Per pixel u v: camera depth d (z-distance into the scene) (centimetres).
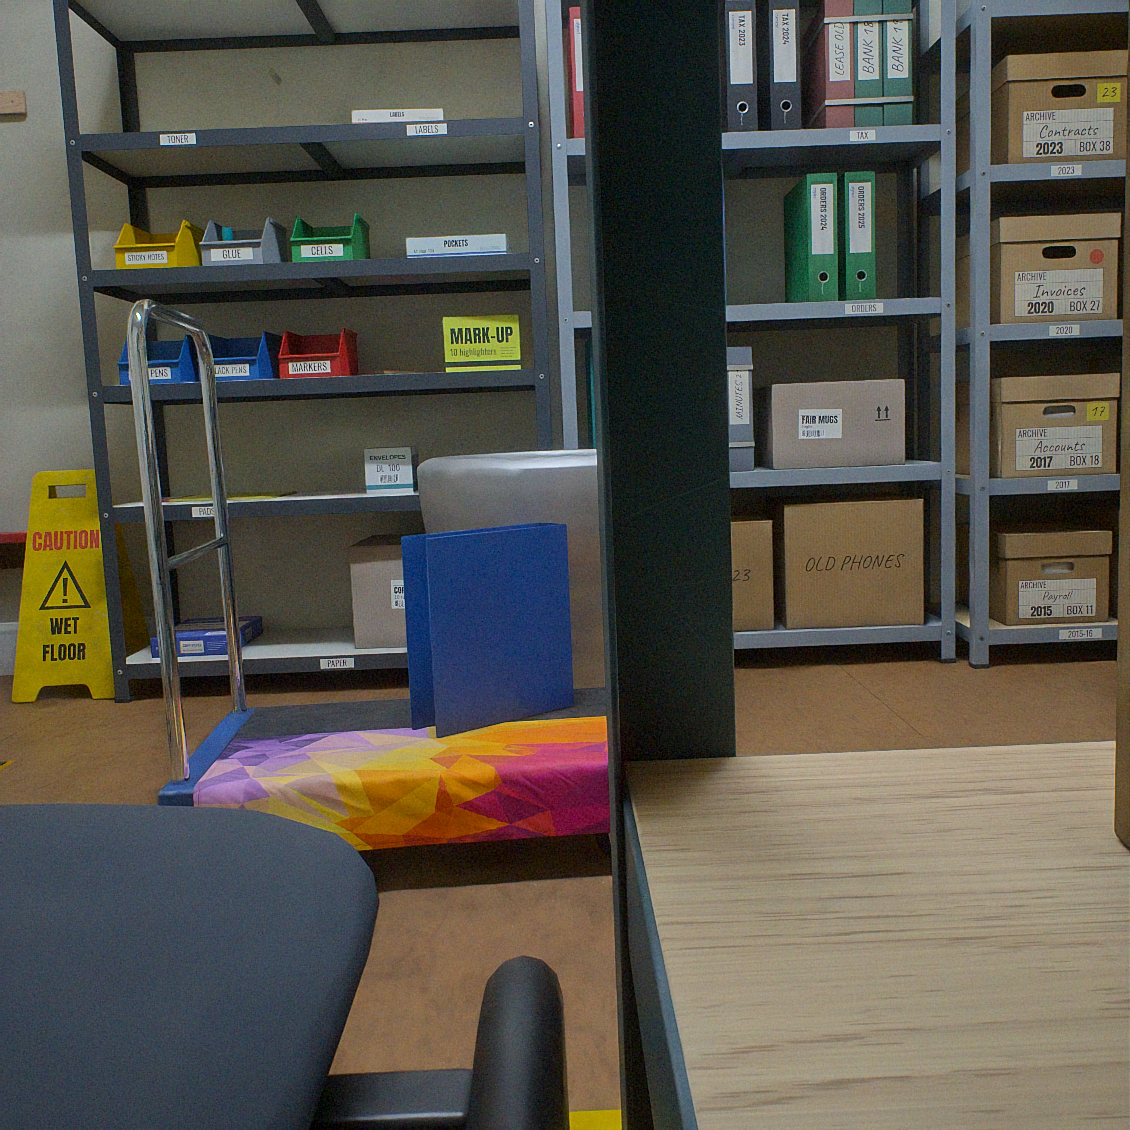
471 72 306.2
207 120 307.0
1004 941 19.4
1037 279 273.6
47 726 261.8
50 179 308.4
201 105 306.6
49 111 306.4
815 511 287.5
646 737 30.9
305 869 25.5
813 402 285.8
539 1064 23.0
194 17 288.6
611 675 27.2
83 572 291.6
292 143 279.5
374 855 173.1
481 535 178.4
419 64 305.9
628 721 30.8
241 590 322.3
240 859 25.3
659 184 29.1
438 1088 23.1
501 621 181.9
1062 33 286.6
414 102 307.0
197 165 297.8
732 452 285.8
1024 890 21.4
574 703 195.0
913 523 287.3
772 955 19.2
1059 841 23.8
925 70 306.5
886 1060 16.0
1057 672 274.3
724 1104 15.1
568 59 291.9
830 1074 15.7
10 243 310.3
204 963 20.2
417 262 270.9
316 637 308.0
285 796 156.6
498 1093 21.9
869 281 280.7
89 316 271.4
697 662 30.6
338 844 28.6
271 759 168.2
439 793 158.3
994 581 291.0
